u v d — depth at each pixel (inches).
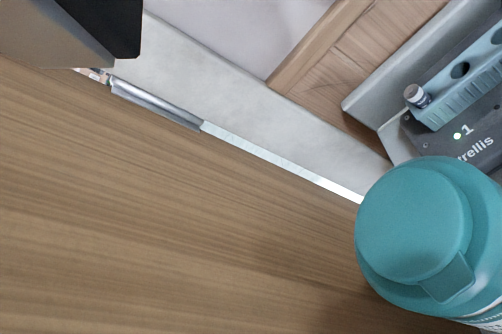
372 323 14.49
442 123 12.96
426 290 6.81
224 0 12.72
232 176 15.28
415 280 6.96
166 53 13.27
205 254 11.32
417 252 7.06
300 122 16.56
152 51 13.15
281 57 14.65
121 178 11.25
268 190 16.37
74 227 9.14
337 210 19.53
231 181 14.98
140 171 11.99
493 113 11.83
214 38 13.71
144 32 12.60
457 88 11.87
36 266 7.95
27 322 7.15
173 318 9.16
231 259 11.89
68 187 9.82
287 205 16.54
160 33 12.70
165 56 13.36
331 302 13.72
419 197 7.43
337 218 18.87
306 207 17.55
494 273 6.47
